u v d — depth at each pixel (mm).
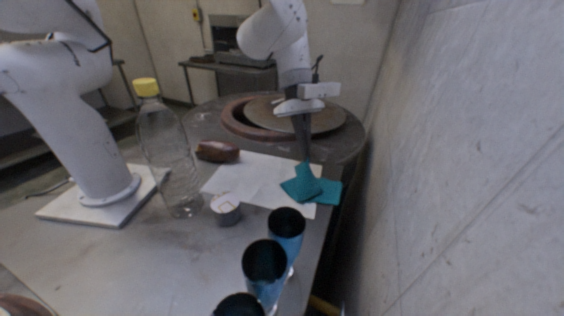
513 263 113
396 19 1630
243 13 2195
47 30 305
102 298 309
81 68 353
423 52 450
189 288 325
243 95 1173
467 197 168
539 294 96
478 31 227
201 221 433
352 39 1913
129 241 389
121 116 2393
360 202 777
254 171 580
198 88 3015
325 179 556
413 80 471
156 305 304
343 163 661
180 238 398
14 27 272
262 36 346
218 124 840
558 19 128
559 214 97
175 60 2918
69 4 305
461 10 296
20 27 275
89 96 2506
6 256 357
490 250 131
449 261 168
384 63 1595
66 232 400
